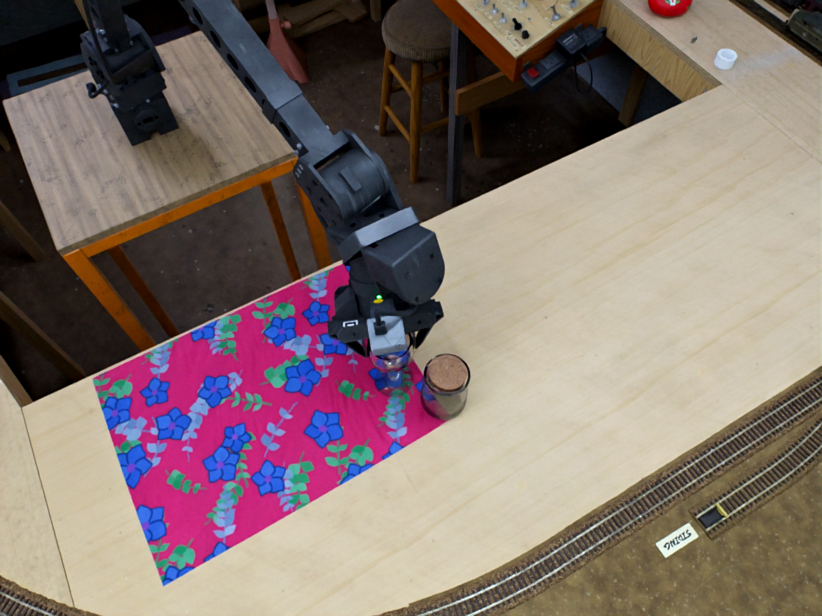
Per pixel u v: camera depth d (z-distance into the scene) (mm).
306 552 757
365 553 755
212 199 1055
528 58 1349
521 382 864
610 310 919
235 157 1061
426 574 741
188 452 823
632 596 723
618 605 718
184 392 866
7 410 859
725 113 1120
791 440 809
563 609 718
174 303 2196
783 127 1099
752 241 976
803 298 922
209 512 783
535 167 2482
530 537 760
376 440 824
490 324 911
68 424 847
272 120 641
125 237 1021
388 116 2646
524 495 786
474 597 722
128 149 1076
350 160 632
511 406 846
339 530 769
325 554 755
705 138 1090
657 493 776
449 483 795
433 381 771
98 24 893
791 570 733
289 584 739
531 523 768
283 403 855
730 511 765
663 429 825
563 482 793
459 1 1427
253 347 900
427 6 2092
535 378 866
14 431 844
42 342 1835
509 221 1007
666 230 991
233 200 2429
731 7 1273
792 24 1192
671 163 1062
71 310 2190
